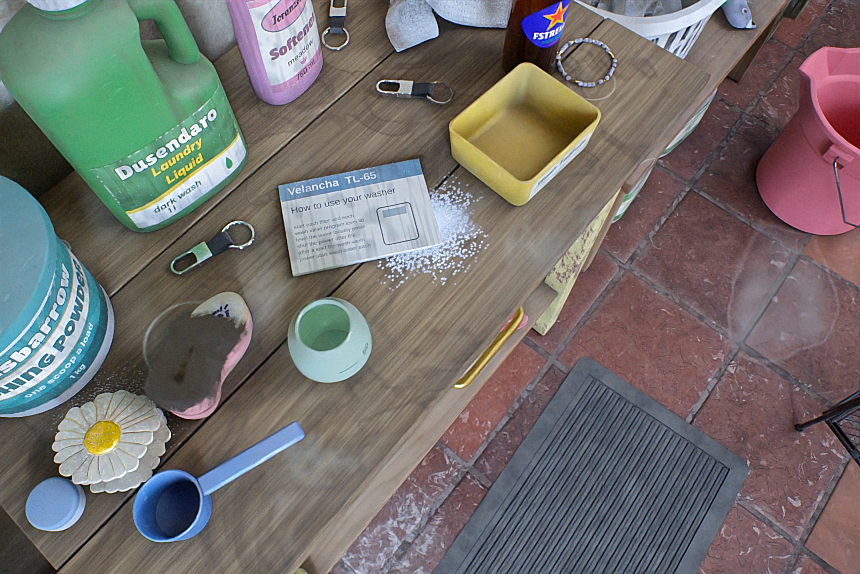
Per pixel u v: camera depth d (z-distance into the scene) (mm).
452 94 695
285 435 507
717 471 1257
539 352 1367
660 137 687
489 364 1125
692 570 1181
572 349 1368
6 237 454
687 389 1331
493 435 1291
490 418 1303
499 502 1229
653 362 1356
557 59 718
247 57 633
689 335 1382
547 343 1374
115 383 560
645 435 1285
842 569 1182
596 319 1397
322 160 662
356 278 605
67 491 502
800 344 1374
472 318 588
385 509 1228
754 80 1692
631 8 951
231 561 499
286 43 627
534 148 665
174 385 511
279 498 519
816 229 1464
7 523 978
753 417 1306
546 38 644
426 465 1263
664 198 1532
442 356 572
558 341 1376
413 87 695
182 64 545
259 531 509
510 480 1248
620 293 1424
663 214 1514
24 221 460
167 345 513
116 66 462
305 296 596
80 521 511
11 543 1021
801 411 1311
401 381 562
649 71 716
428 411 560
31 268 444
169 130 538
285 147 669
